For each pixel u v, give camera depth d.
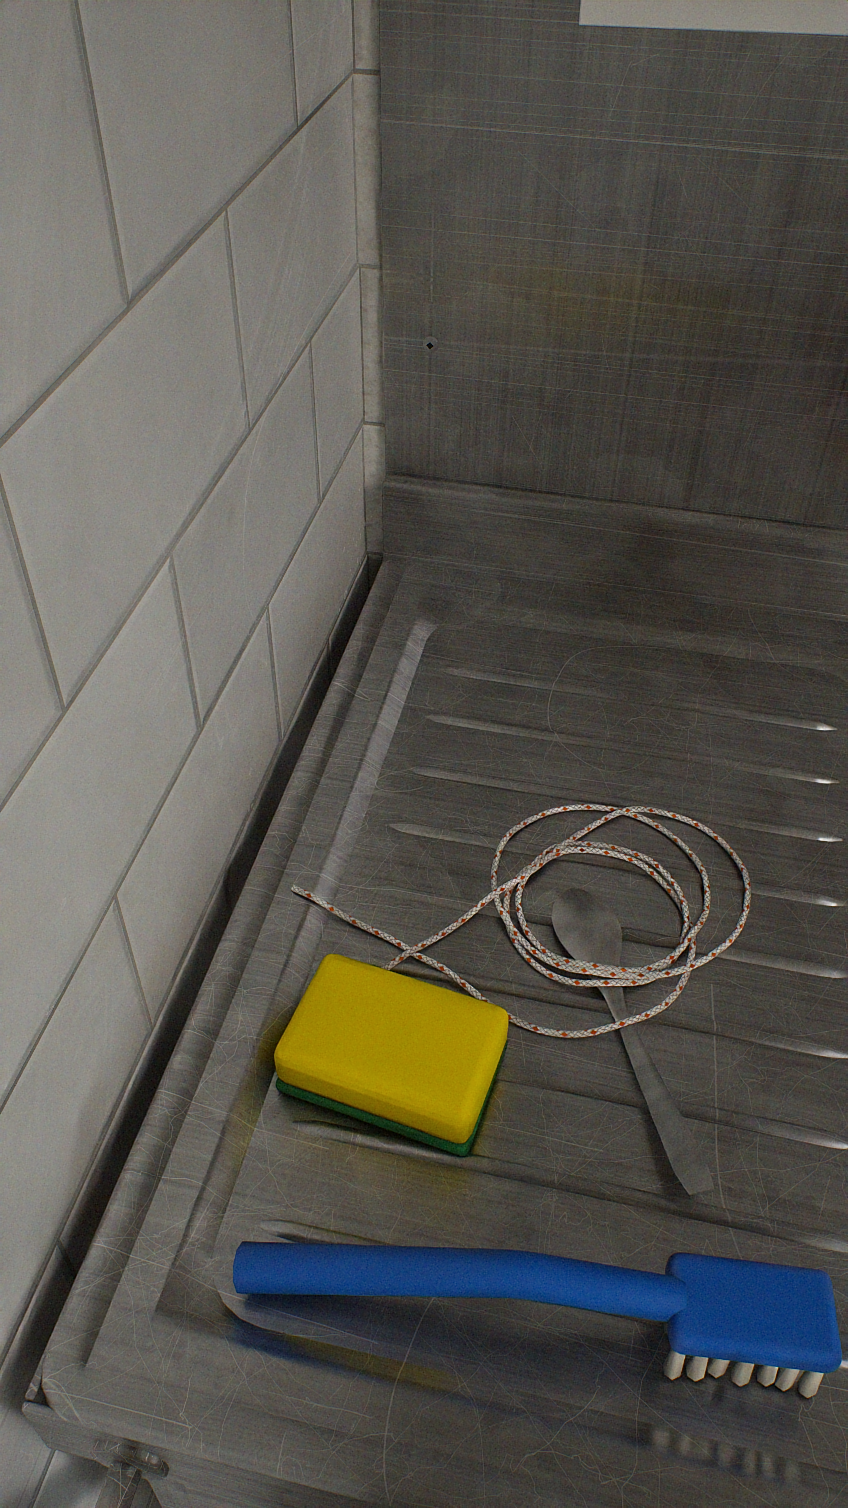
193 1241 0.464
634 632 0.748
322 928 0.580
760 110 0.579
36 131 0.330
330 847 0.611
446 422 0.733
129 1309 0.444
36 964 0.413
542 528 0.753
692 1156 0.481
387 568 0.789
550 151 0.612
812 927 0.584
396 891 0.595
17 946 0.396
